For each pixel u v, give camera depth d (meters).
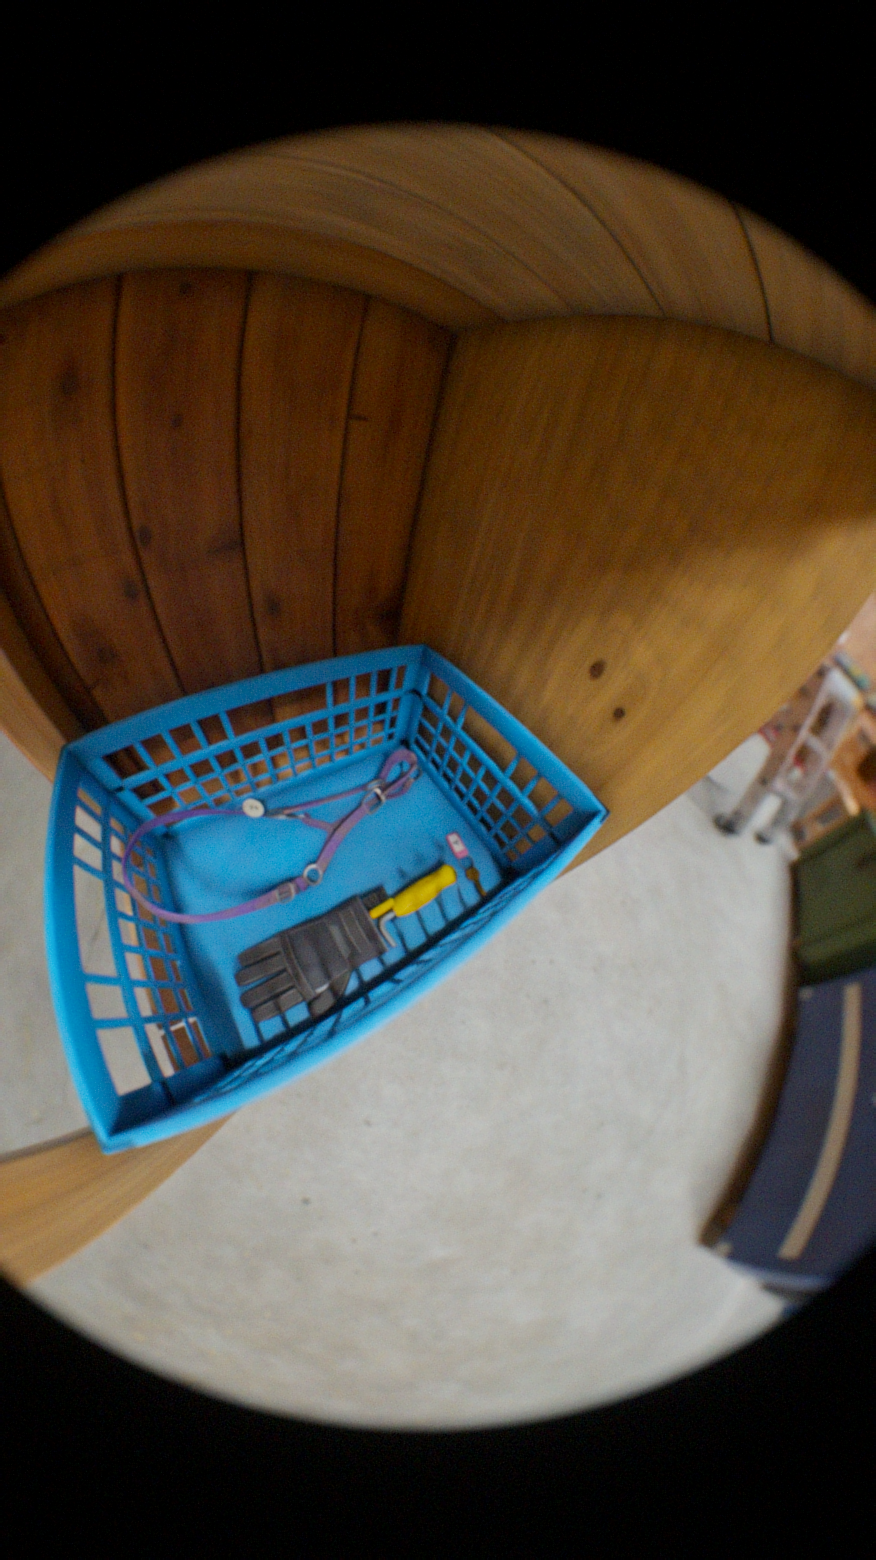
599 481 0.168
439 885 0.405
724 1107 0.283
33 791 0.449
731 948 0.586
